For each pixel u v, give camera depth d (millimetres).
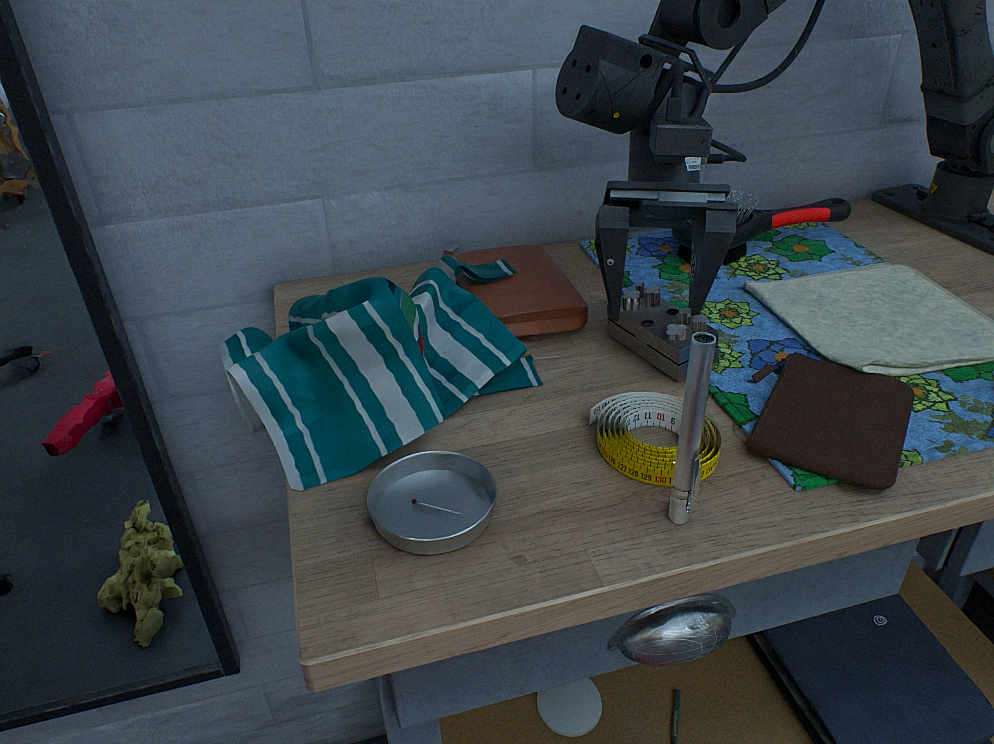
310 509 548
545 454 591
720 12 633
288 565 1075
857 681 1084
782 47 859
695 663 1172
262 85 735
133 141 730
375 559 508
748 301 772
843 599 619
